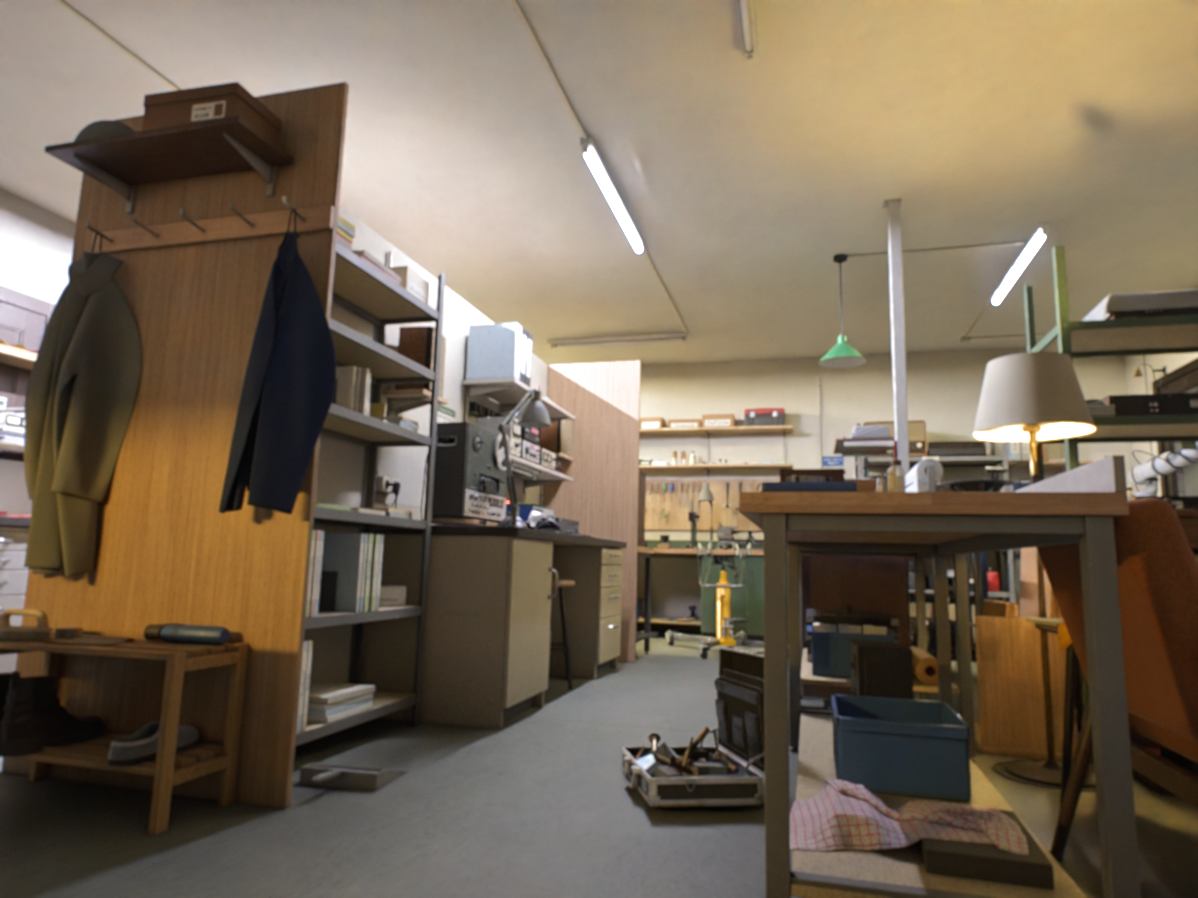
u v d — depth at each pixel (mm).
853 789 1582
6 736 1883
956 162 3767
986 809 1543
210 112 2117
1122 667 1177
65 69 3213
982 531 1262
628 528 5193
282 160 2257
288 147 2307
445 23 2879
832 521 1328
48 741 1957
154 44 3040
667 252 4946
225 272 2299
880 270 5154
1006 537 1750
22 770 2222
